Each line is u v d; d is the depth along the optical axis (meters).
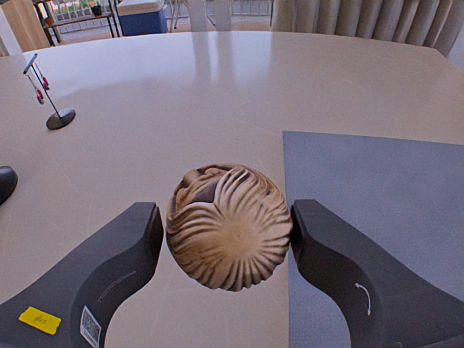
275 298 0.226
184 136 0.372
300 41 0.592
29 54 0.652
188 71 0.498
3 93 0.504
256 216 0.075
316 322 0.206
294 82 0.463
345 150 0.342
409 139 0.361
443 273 0.223
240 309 0.221
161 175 0.325
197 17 0.879
